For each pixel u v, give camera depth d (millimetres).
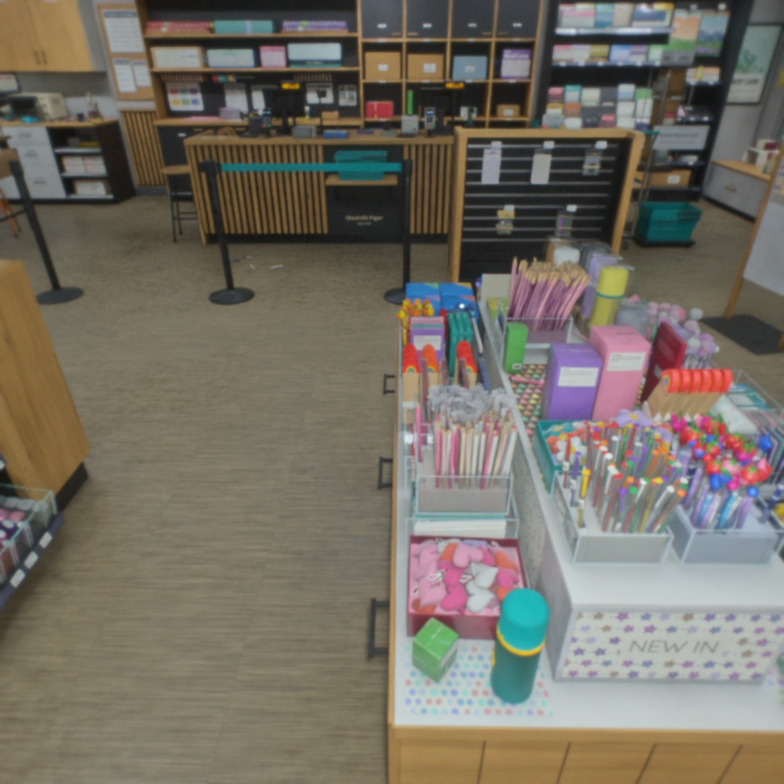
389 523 2094
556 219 3740
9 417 1828
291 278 4429
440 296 1835
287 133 4999
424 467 1052
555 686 832
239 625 1720
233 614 1754
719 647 786
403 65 5974
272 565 1923
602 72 6287
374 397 2872
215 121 6289
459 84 4672
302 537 2035
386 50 6256
